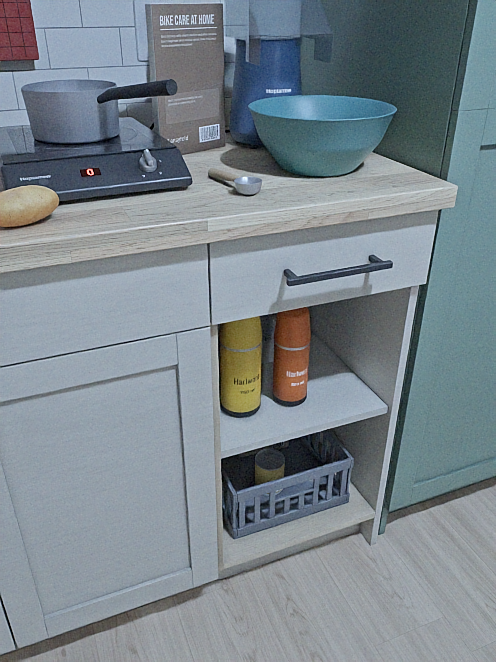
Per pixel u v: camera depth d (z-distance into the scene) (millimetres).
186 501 1108
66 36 1184
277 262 925
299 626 1258
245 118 1167
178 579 1194
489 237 1116
